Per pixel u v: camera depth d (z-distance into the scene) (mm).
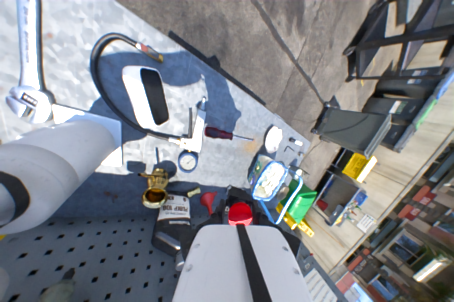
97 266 265
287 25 1164
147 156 344
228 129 433
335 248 3301
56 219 294
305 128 2053
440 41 2239
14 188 105
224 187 549
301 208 1332
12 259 214
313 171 3005
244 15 968
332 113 1881
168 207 360
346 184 3312
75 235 289
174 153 378
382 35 1676
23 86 187
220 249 91
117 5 208
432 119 2231
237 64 1112
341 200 3357
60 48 197
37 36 178
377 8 1508
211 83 342
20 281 200
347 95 2258
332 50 1584
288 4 1083
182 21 816
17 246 229
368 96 2735
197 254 88
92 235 305
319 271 567
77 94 230
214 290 64
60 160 156
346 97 2272
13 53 176
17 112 195
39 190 125
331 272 3282
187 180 443
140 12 709
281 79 1406
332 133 1845
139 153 331
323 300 446
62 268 237
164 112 301
